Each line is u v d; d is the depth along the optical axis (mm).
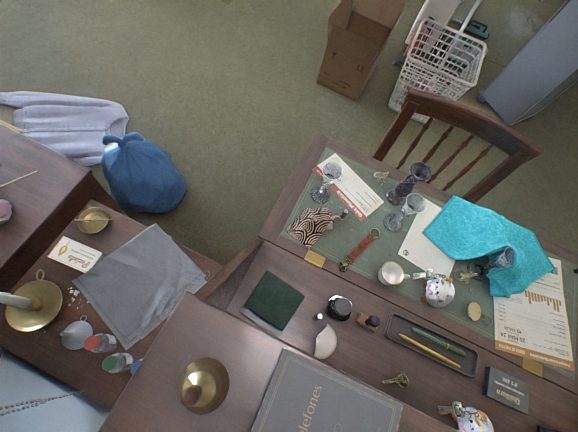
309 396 367
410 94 913
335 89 2083
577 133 2256
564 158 2137
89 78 1876
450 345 744
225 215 1638
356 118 2032
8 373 594
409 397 702
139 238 781
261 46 2183
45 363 658
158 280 751
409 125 2069
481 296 824
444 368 737
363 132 1992
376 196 904
